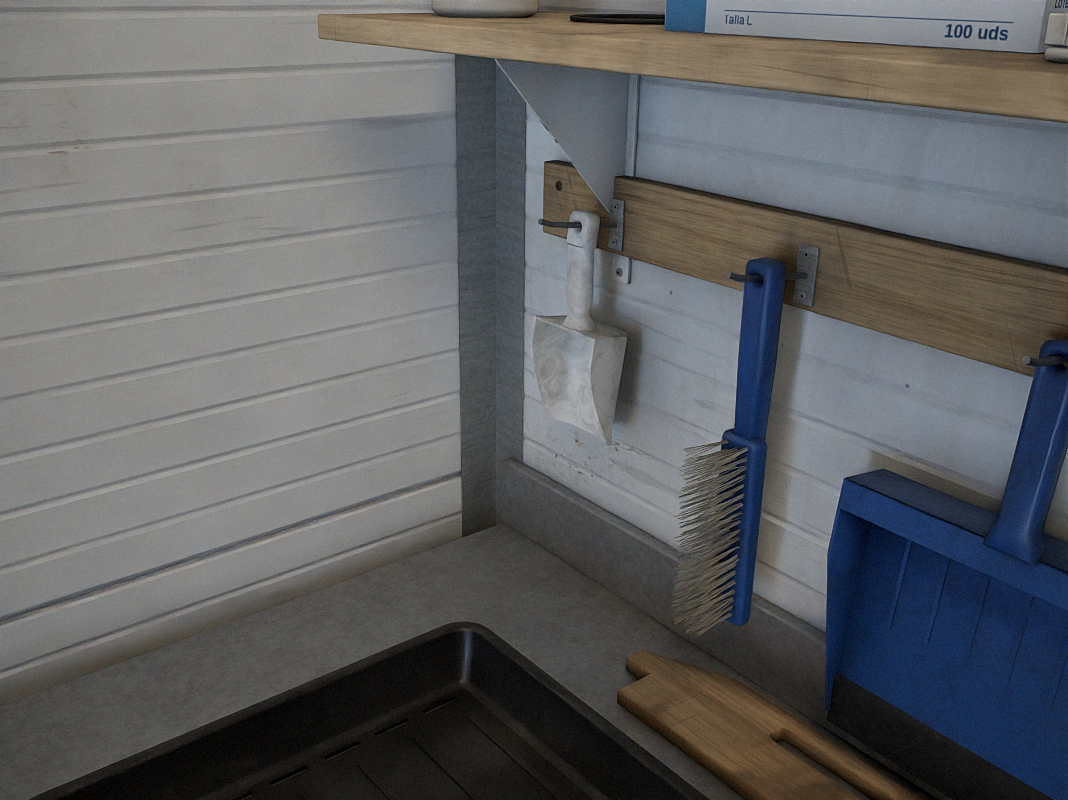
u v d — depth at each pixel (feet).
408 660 2.972
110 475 3.101
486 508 4.086
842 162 2.546
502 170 3.605
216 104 2.970
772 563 3.026
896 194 2.451
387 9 3.213
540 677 2.851
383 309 3.523
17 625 3.061
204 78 2.929
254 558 3.499
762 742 2.811
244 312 3.212
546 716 2.826
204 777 2.637
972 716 2.401
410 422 3.736
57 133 2.734
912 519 2.306
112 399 3.036
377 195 3.379
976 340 2.311
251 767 2.714
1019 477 2.085
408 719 2.939
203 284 3.104
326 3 3.082
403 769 2.755
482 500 4.060
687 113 2.899
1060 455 2.051
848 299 2.550
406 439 3.748
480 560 3.764
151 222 2.955
